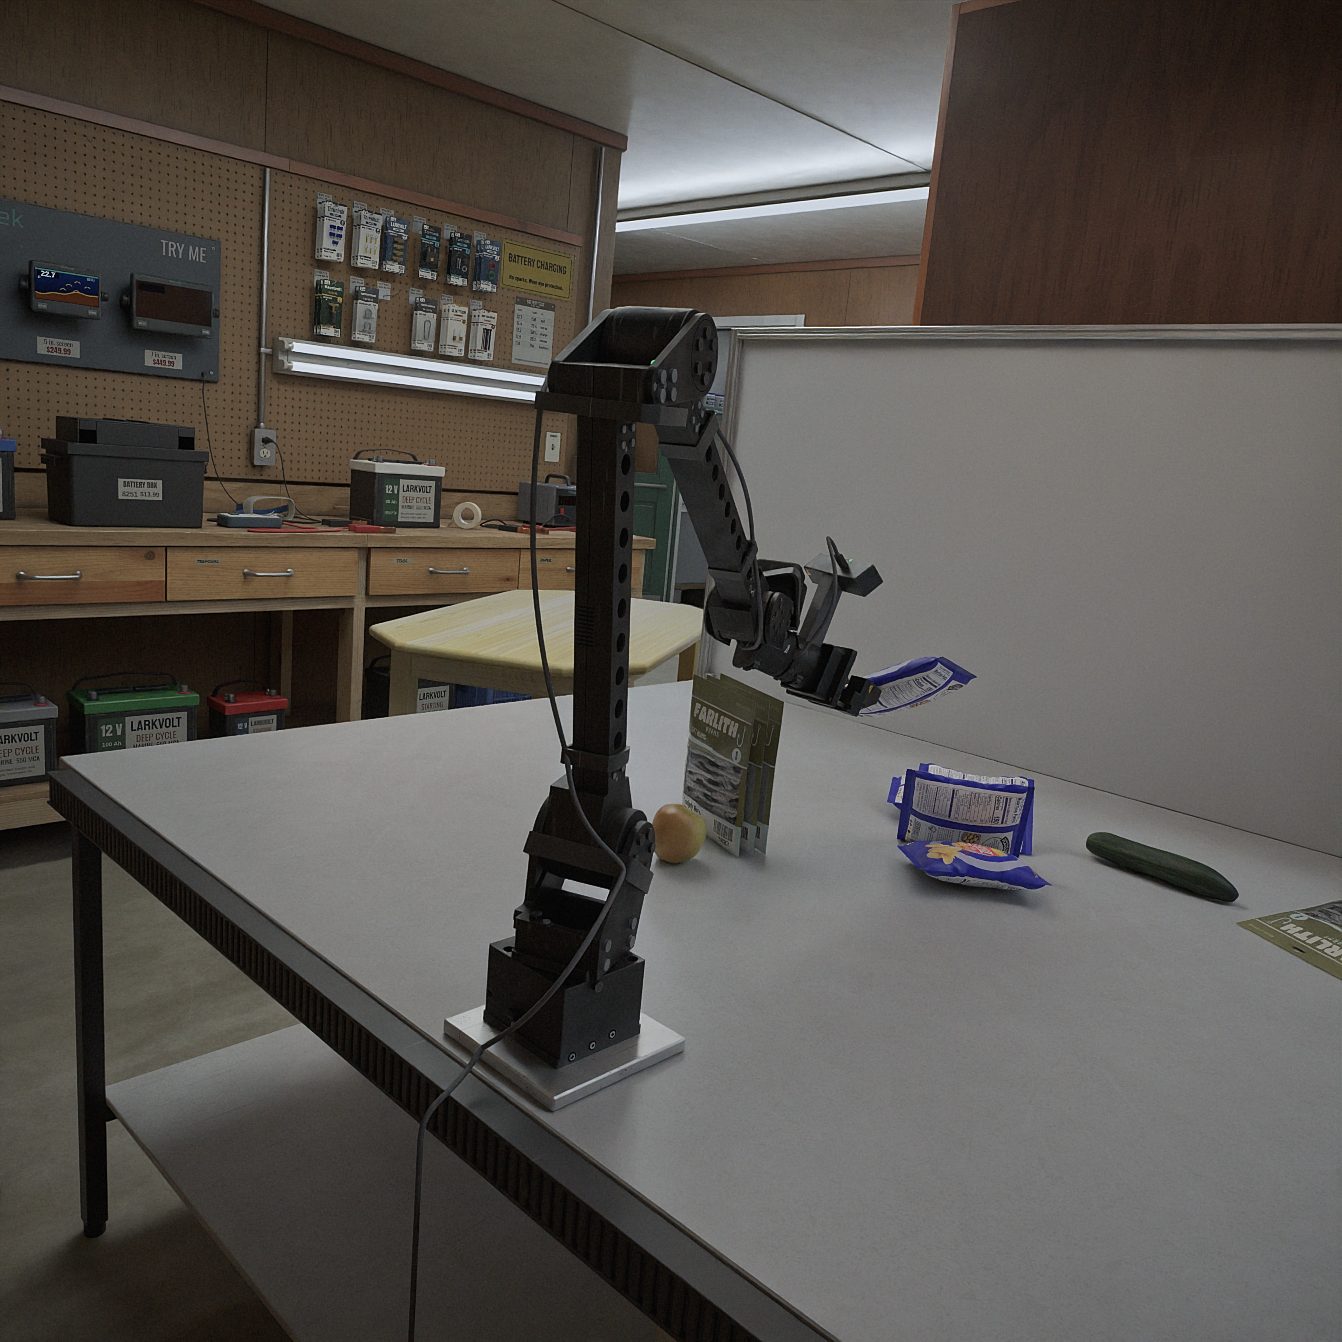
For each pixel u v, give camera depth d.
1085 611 1.809
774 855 1.372
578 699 0.848
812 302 6.685
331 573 3.228
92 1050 1.562
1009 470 1.882
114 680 3.420
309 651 3.867
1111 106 1.776
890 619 2.072
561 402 0.781
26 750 2.837
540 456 4.370
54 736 2.880
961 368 1.929
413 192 3.748
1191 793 1.713
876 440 2.062
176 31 3.166
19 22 2.896
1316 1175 0.809
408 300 3.831
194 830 1.274
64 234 3.036
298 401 3.628
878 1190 0.748
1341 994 1.121
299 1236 1.355
